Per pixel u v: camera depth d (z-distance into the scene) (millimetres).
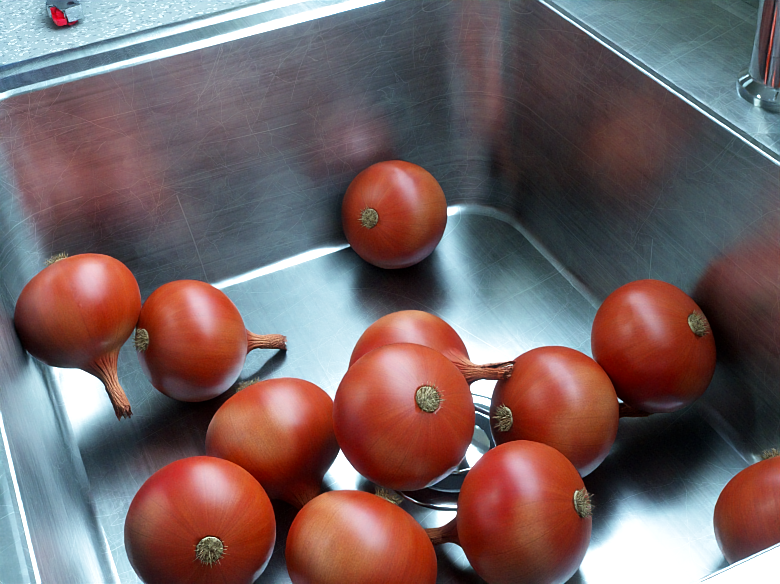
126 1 738
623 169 652
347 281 756
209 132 706
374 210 724
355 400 528
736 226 567
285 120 724
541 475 512
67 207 692
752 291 569
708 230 590
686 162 593
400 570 496
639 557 559
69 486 578
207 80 688
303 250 781
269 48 694
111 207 704
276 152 733
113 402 643
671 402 582
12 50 691
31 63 665
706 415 631
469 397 549
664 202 621
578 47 663
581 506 518
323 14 699
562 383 562
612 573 552
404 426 522
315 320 726
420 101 760
